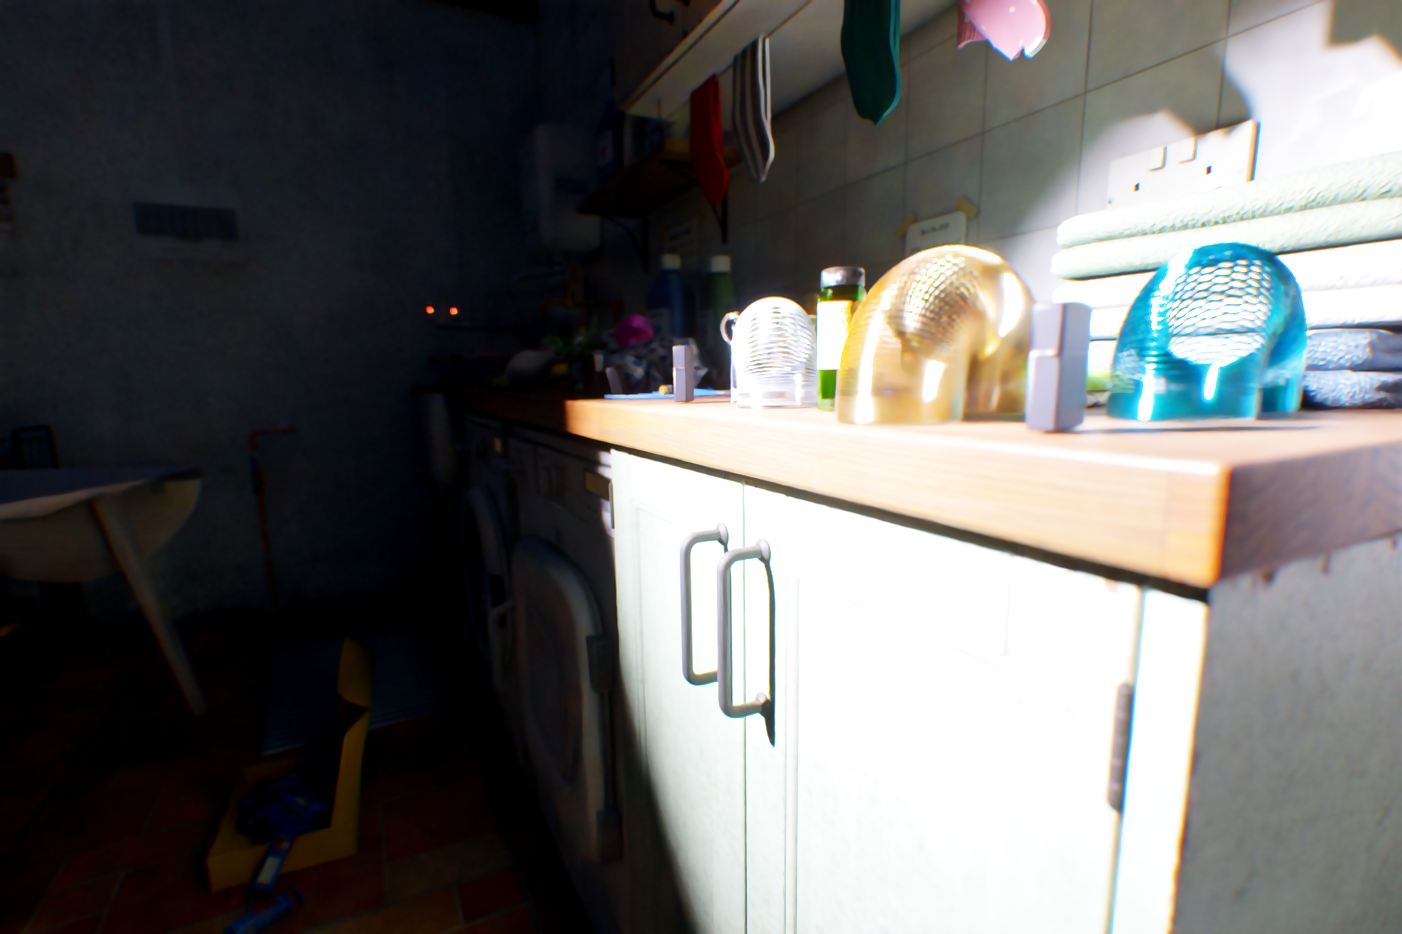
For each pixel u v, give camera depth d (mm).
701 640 605
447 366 2913
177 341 2481
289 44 2503
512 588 1248
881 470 333
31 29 2193
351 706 1620
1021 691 301
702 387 932
